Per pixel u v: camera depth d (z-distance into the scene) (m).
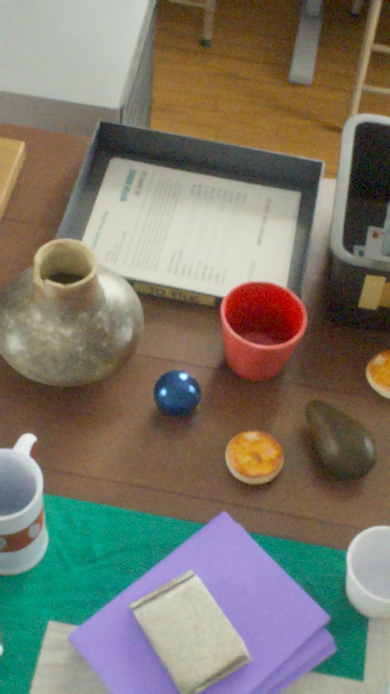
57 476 1.310
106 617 1.170
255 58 2.947
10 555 1.192
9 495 1.239
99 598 1.221
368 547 1.229
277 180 1.614
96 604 1.217
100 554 1.252
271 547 1.272
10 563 1.209
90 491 1.302
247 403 1.390
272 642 1.167
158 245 1.524
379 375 1.399
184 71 2.897
